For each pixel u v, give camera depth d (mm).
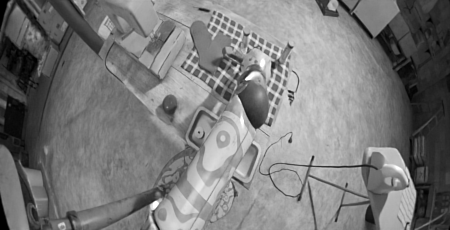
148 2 308
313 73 1386
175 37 478
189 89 502
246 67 324
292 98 1310
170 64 504
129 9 269
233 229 1054
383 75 1506
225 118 212
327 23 1588
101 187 1043
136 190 1079
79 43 1453
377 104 1364
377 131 1273
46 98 1198
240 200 1110
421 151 807
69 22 324
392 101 1408
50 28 1013
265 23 1496
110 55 532
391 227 253
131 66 519
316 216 1073
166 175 660
